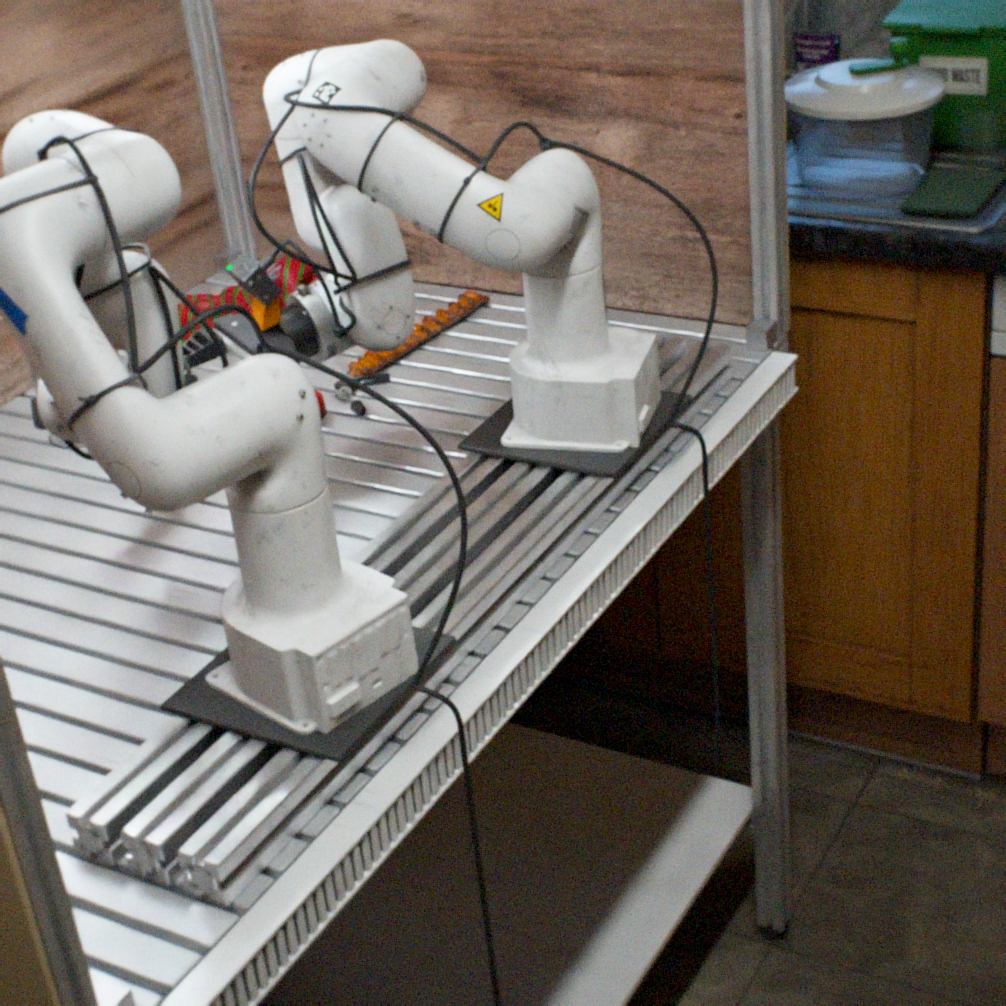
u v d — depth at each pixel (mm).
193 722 1472
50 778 1483
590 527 1747
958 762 2765
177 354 1510
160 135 2284
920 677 2643
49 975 1143
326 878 1355
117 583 1744
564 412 1774
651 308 2169
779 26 1911
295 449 1366
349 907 2312
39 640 1681
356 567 1490
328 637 1403
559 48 2064
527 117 2130
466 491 1751
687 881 2291
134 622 1679
